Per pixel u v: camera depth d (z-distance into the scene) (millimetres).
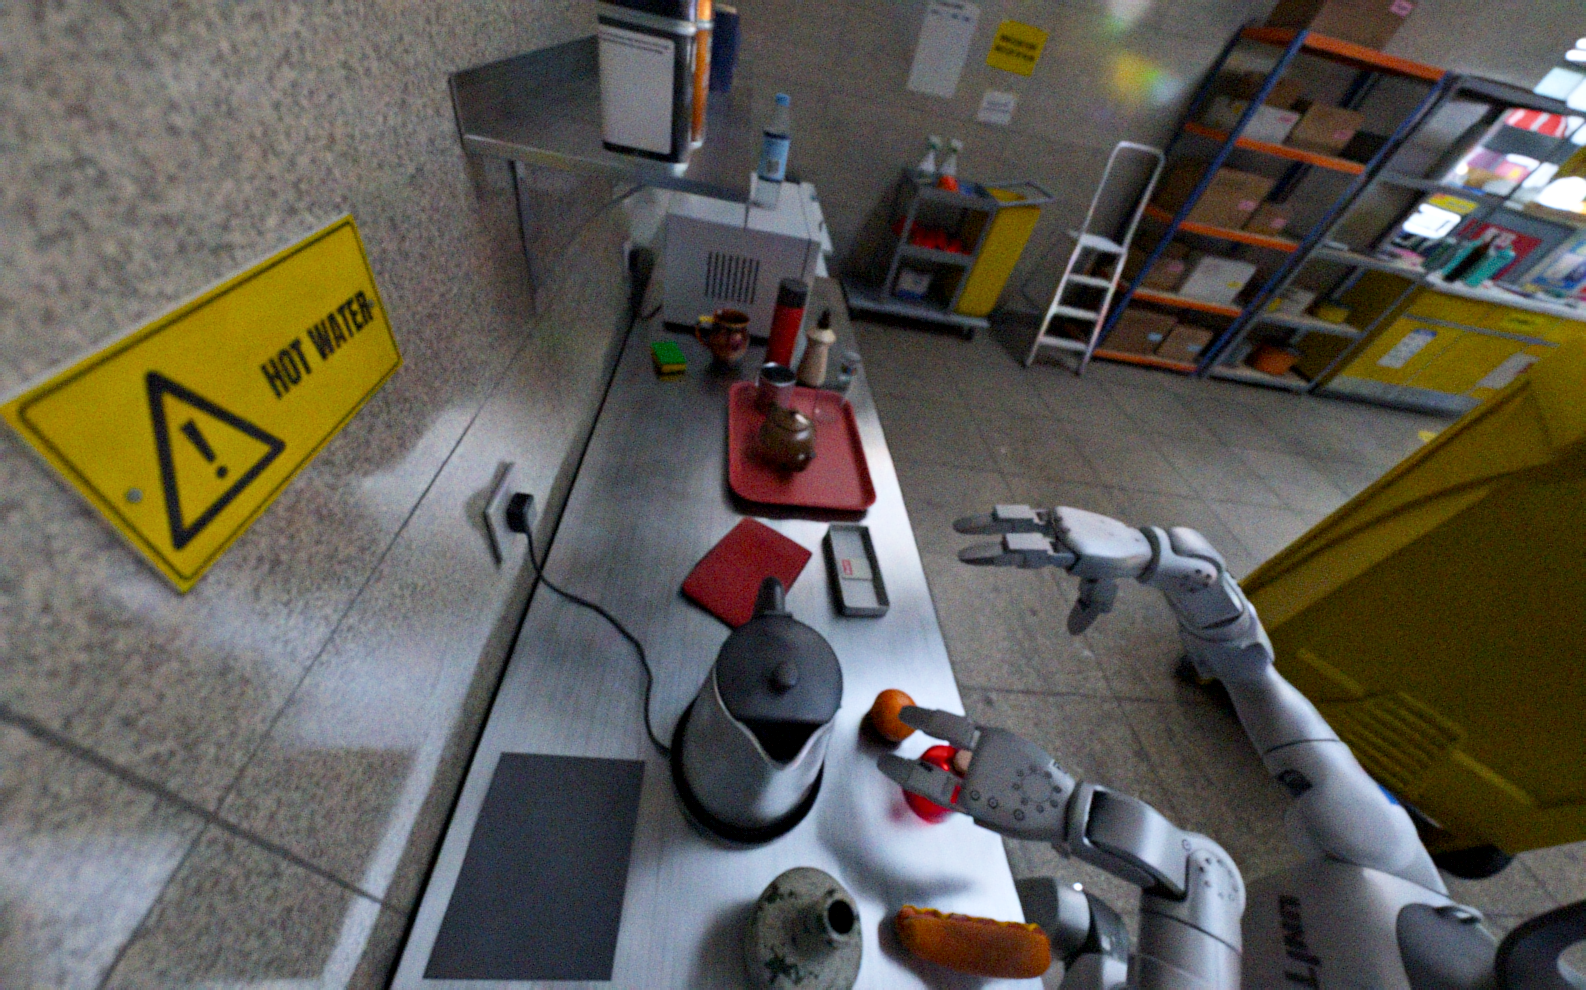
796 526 898
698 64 483
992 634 1934
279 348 265
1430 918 398
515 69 498
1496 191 4660
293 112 262
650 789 571
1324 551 1750
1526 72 3158
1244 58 3086
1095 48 3042
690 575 765
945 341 3736
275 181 257
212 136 223
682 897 509
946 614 1963
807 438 940
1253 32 2893
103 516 195
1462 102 3257
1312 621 1565
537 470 721
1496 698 1359
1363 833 448
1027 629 1981
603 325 1036
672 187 448
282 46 252
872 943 510
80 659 196
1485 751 1413
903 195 3563
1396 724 1506
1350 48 2684
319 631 324
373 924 427
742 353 1211
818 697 447
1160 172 3495
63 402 179
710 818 542
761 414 1112
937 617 1945
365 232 325
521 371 618
